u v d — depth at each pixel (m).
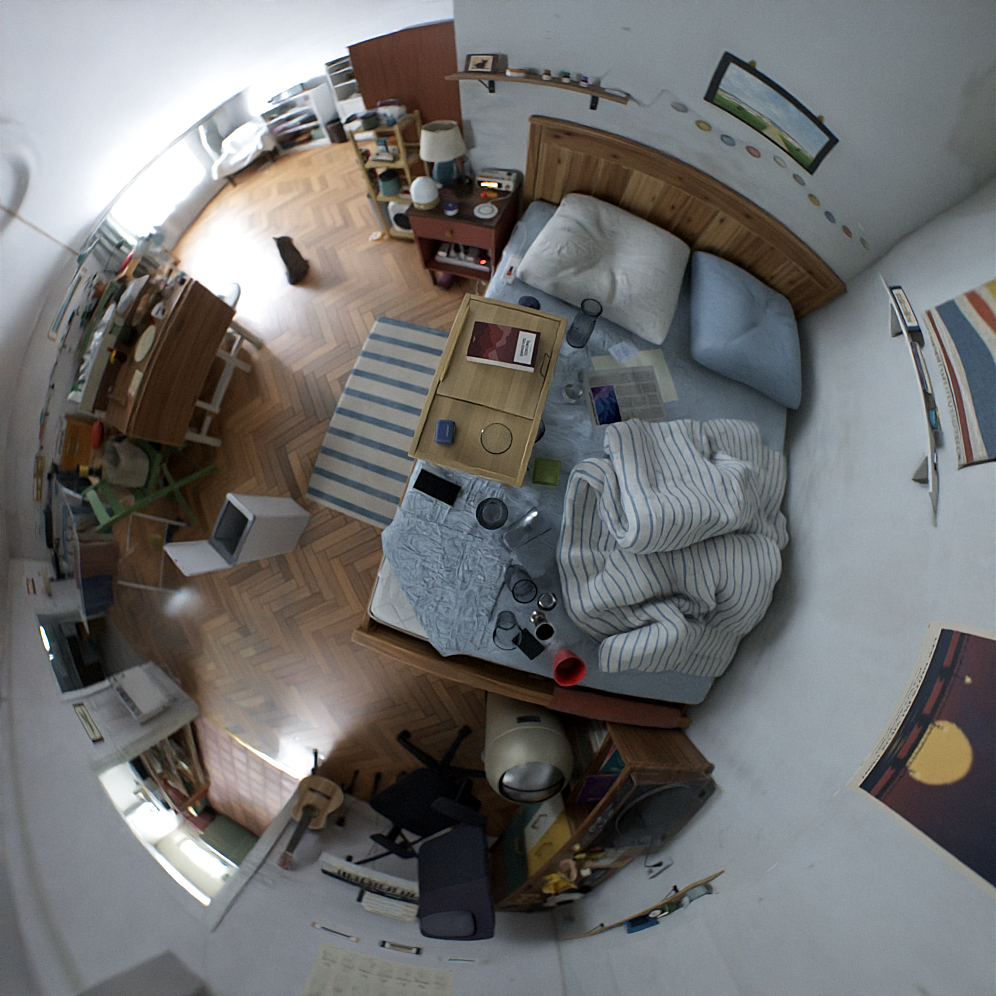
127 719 0.782
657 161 0.687
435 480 1.031
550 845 0.887
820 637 0.668
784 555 0.976
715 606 0.915
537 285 0.997
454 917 0.440
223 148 1.009
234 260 1.653
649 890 0.504
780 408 1.052
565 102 0.559
